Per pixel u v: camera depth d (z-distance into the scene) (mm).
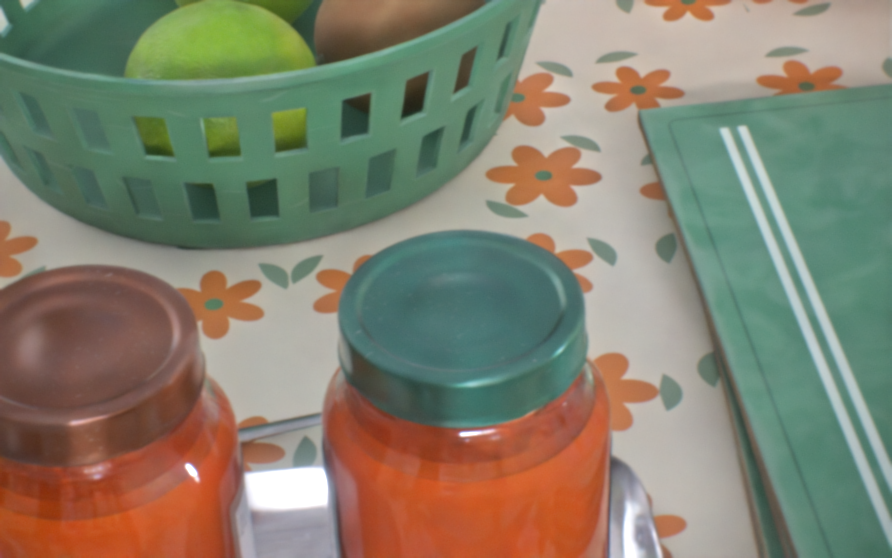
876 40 841
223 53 737
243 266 748
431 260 547
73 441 507
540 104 818
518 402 514
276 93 687
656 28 856
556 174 782
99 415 505
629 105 814
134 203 741
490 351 518
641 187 773
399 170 743
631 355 700
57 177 748
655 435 670
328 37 788
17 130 738
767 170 736
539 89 826
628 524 630
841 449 625
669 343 704
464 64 788
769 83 821
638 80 828
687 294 724
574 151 793
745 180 732
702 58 837
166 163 715
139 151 712
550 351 515
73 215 765
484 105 757
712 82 824
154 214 771
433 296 535
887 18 853
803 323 671
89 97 696
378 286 540
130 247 761
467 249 550
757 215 716
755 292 684
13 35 849
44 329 533
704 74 829
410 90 785
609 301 723
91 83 684
